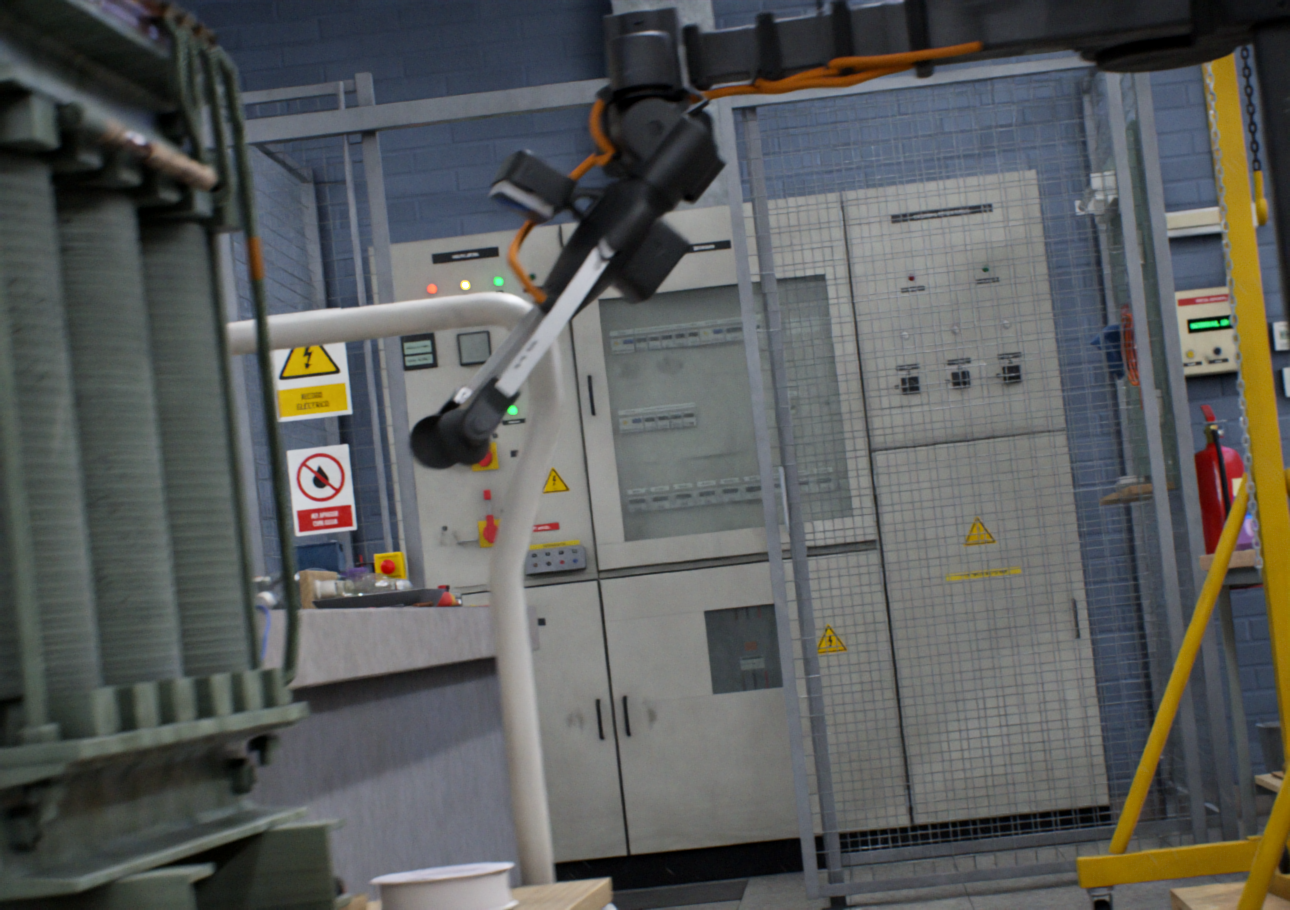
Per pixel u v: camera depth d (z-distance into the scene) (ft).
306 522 28.138
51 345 5.243
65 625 5.172
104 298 5.679
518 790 8.037
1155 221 27.811
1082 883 21.763
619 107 7.600
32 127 5.124
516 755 8.039
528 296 32.323
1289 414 32.880
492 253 32.357
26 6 5.462
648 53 7.475
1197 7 7.567
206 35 6.375
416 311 8.105
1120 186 27.671
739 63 7.736
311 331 8.132
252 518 28.182
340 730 15.760
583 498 32.208
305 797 14.574
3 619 5.074
